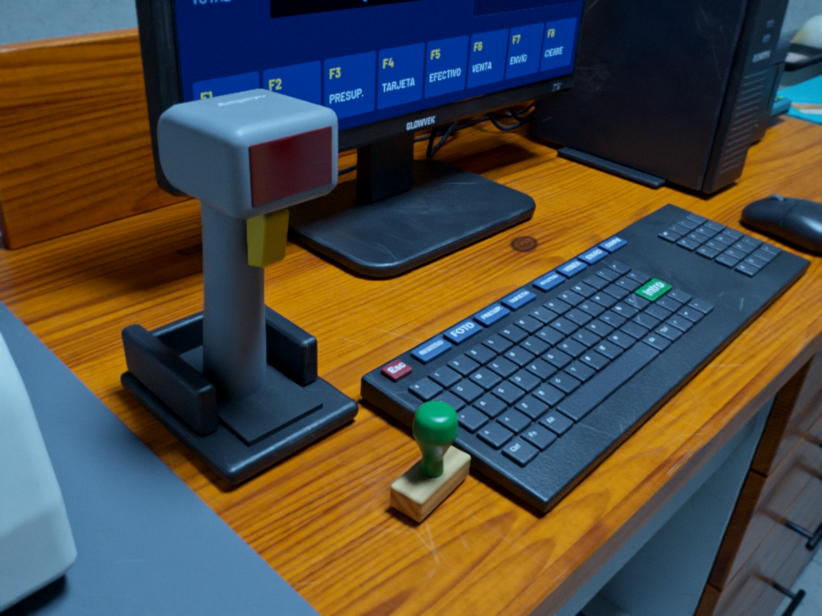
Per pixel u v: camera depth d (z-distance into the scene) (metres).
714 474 0.798
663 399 0.522
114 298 0.616
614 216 0.808
